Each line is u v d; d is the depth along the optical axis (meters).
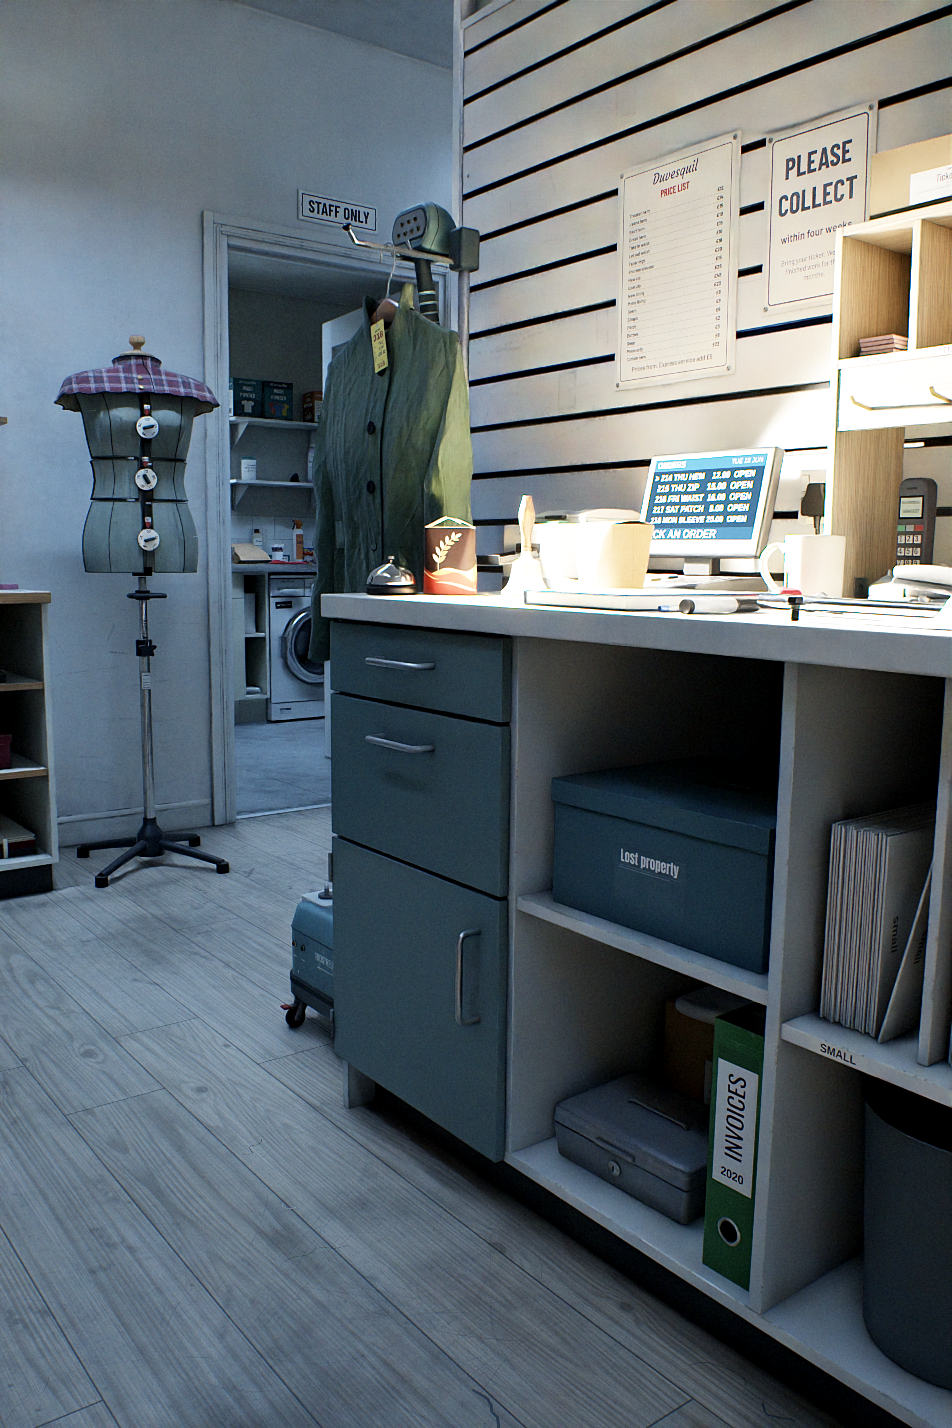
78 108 3.487
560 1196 1.530
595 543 1.626
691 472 1.812
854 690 1.222
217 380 3.865
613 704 1.631
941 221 1.429
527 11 2.219
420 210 2.236
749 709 1.818
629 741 1.660
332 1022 1.957
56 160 3.468
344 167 4.073
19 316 3.462
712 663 1.751
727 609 1.327
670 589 1.573
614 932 1.415
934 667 0.997
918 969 1.152
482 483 2.454
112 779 3.825
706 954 1.333
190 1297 1.461
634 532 1.618
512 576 1.840
